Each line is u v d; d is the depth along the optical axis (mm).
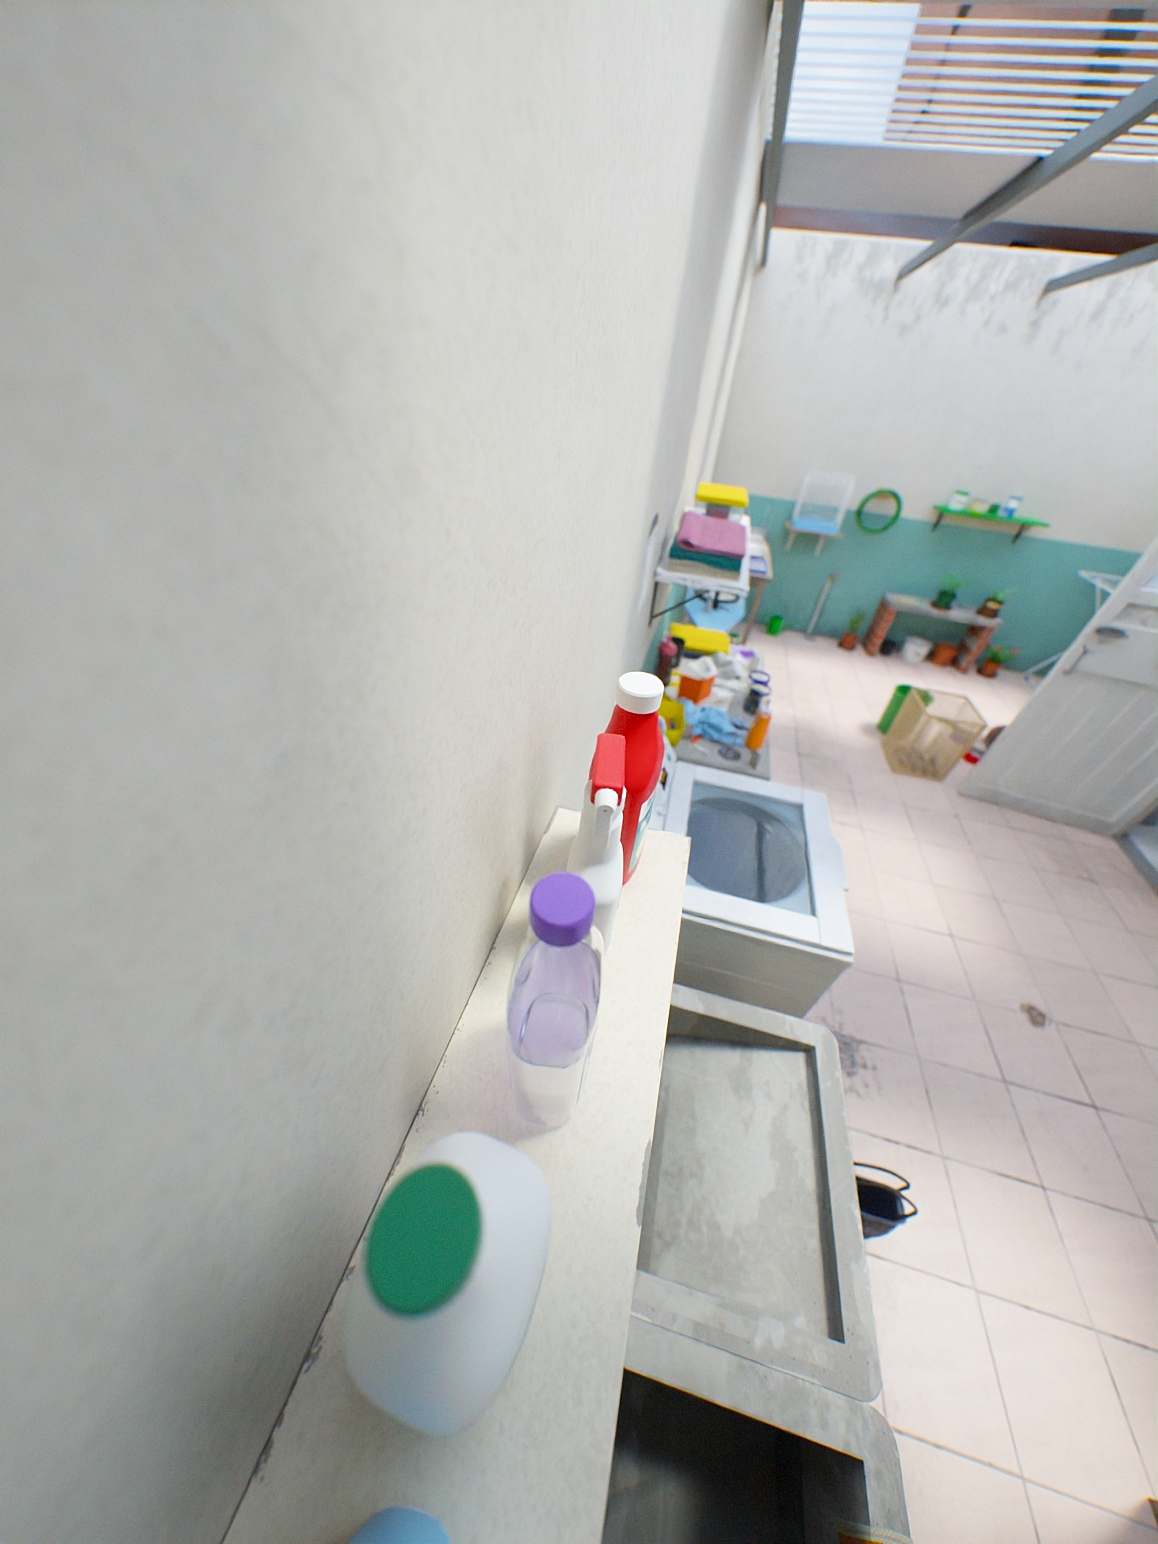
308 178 138
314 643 179
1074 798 2751
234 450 135
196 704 140
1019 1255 1375
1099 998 2011
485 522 290
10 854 107
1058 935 2236
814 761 3102
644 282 527
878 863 2477
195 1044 167
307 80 132
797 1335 652
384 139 160
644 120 409
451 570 264
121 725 122
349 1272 331
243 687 154
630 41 342
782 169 1950
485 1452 282
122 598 116
